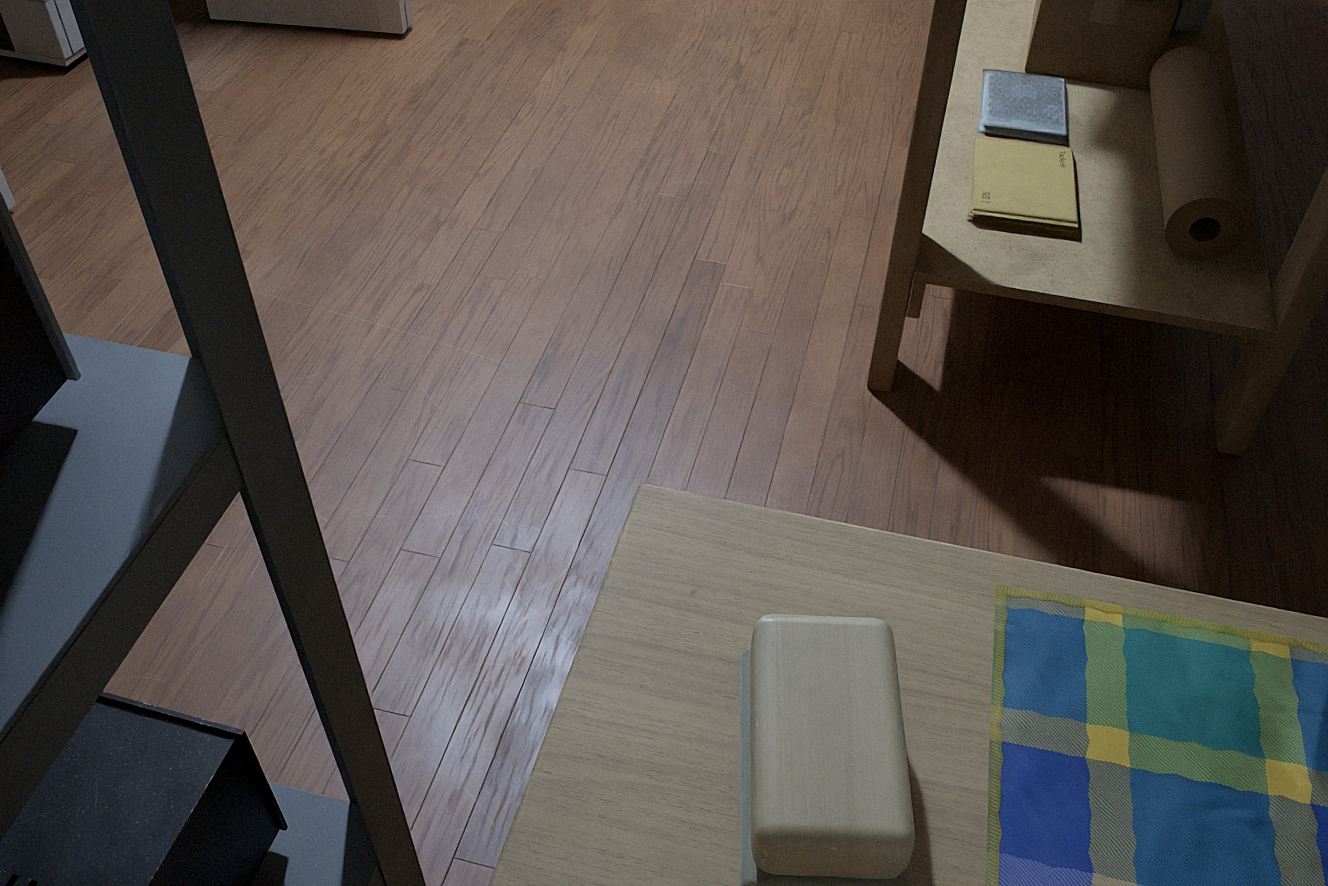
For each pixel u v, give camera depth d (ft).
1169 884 1.433
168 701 4.692
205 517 1.540
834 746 1.409
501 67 8.310
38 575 1.368
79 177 7.277
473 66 8.314
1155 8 6.328
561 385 6.021
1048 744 1.568
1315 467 5.704
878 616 1.714
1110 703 1.611
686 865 1.446
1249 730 1.584
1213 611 1.728
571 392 5.986
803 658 1.496
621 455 5.684
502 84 8.142
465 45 8.529
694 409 5.915
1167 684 1.634
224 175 7.311
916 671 1.649
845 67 8.391
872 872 1.364
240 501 5.439
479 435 5.763
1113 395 6.039
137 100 1.237
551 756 1.547
